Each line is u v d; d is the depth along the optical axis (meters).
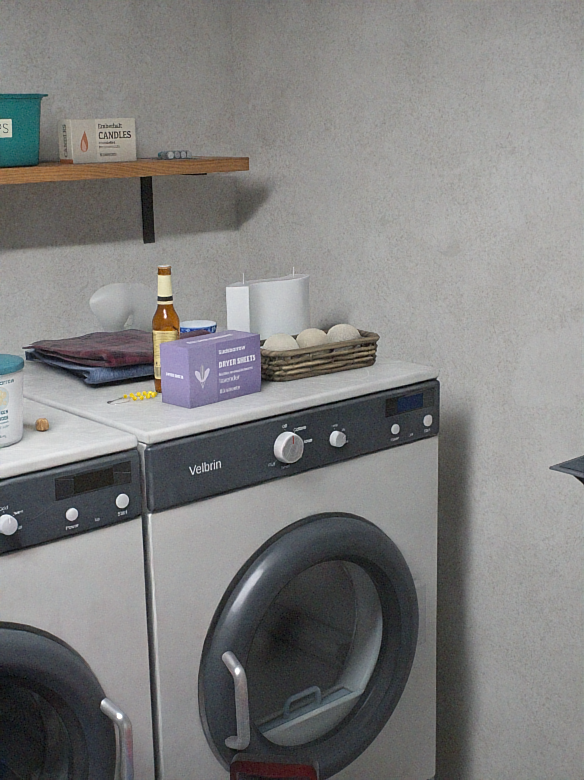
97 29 2.592
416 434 2.260
